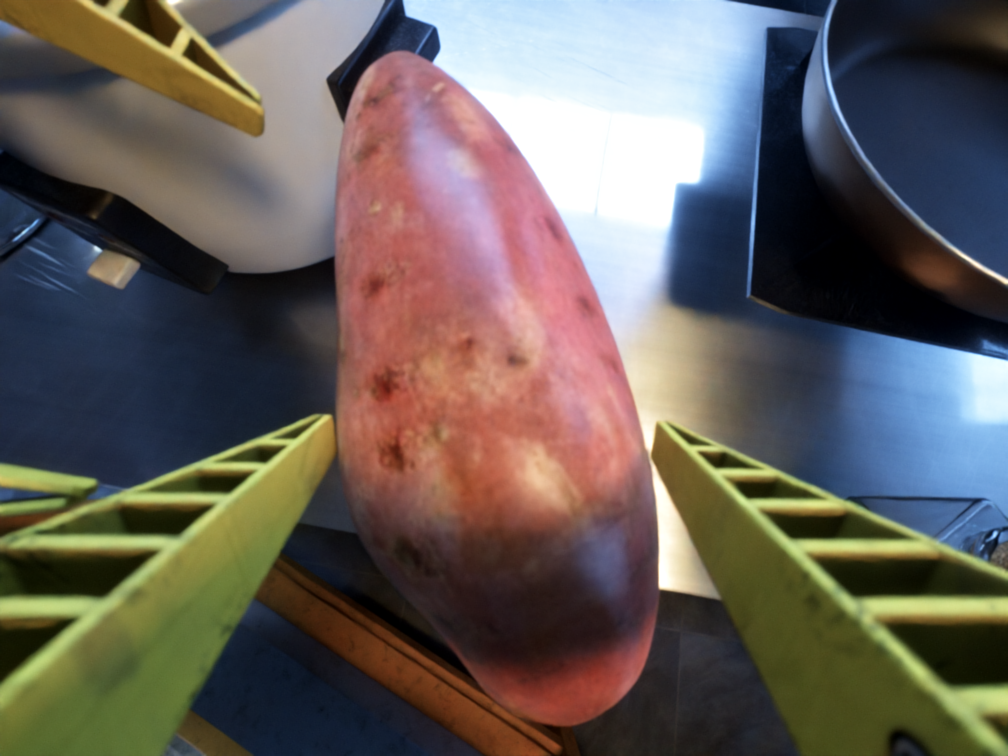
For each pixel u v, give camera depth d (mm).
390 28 220
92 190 208
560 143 388
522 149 385
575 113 398
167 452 301
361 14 200
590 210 370
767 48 313
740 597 65
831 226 277
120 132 175
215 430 306
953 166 253
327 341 328
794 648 53
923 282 209
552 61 415
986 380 342
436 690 824
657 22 435
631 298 349
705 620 1014
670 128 398
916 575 58
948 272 192
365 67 212
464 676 861
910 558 57
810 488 71
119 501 62
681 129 398
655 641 997
